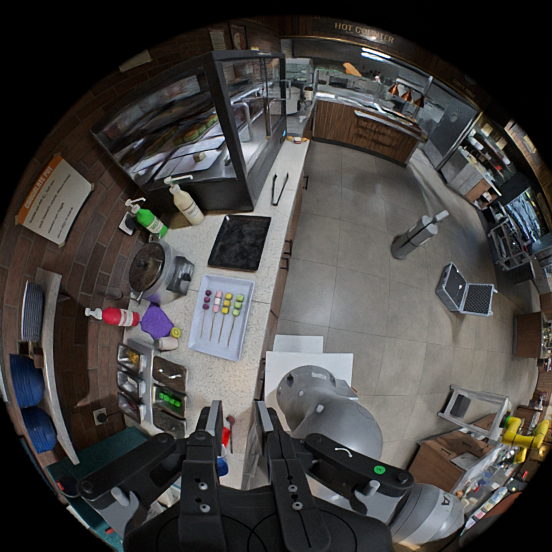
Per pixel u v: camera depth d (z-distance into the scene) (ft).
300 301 5.025
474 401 4.212
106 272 1.517
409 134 3.531
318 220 5.438
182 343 1.960
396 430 4.319
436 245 5.345
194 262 2.120
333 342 4.842
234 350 1.931
